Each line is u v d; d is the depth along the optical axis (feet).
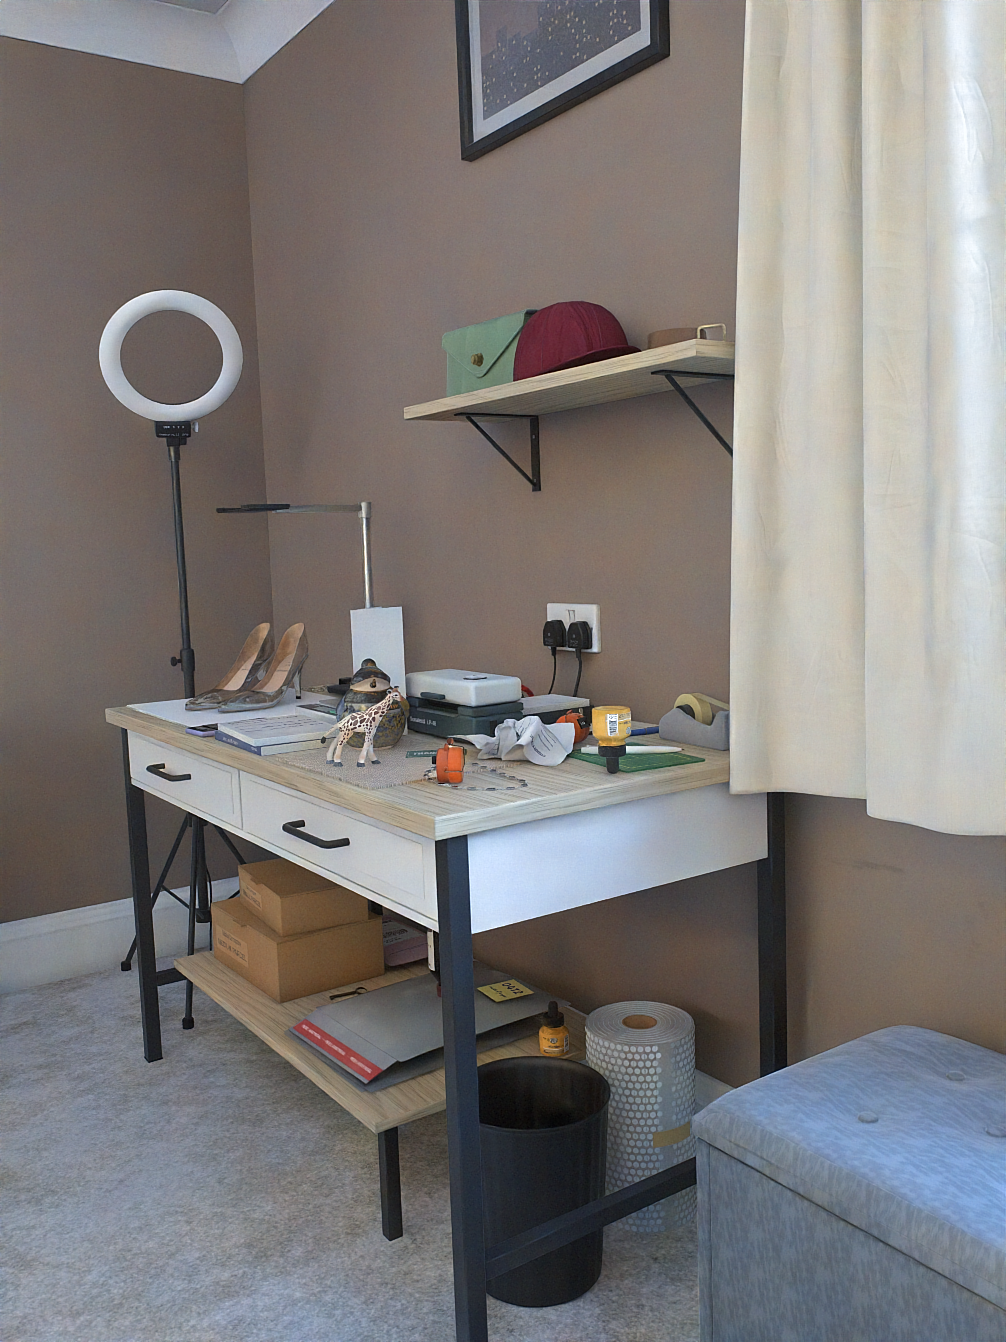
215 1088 7.598
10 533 9.270
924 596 4.508
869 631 4.685
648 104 6.024
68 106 9.303
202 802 6.671
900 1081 4.216
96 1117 7.263
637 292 6.219
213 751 6.186
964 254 4.202
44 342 9.318
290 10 9.104
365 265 8.610
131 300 8.276
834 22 4.629
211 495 10.179
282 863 8.075
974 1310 3.339
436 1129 6.956
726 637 5.906
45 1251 5.873
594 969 7.072
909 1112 4.013
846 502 4.907
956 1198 3.490
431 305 7.913
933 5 4.175
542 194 6.812
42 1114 7.329
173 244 9.847
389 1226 5.835
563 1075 5.816
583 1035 6.646
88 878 9.797
